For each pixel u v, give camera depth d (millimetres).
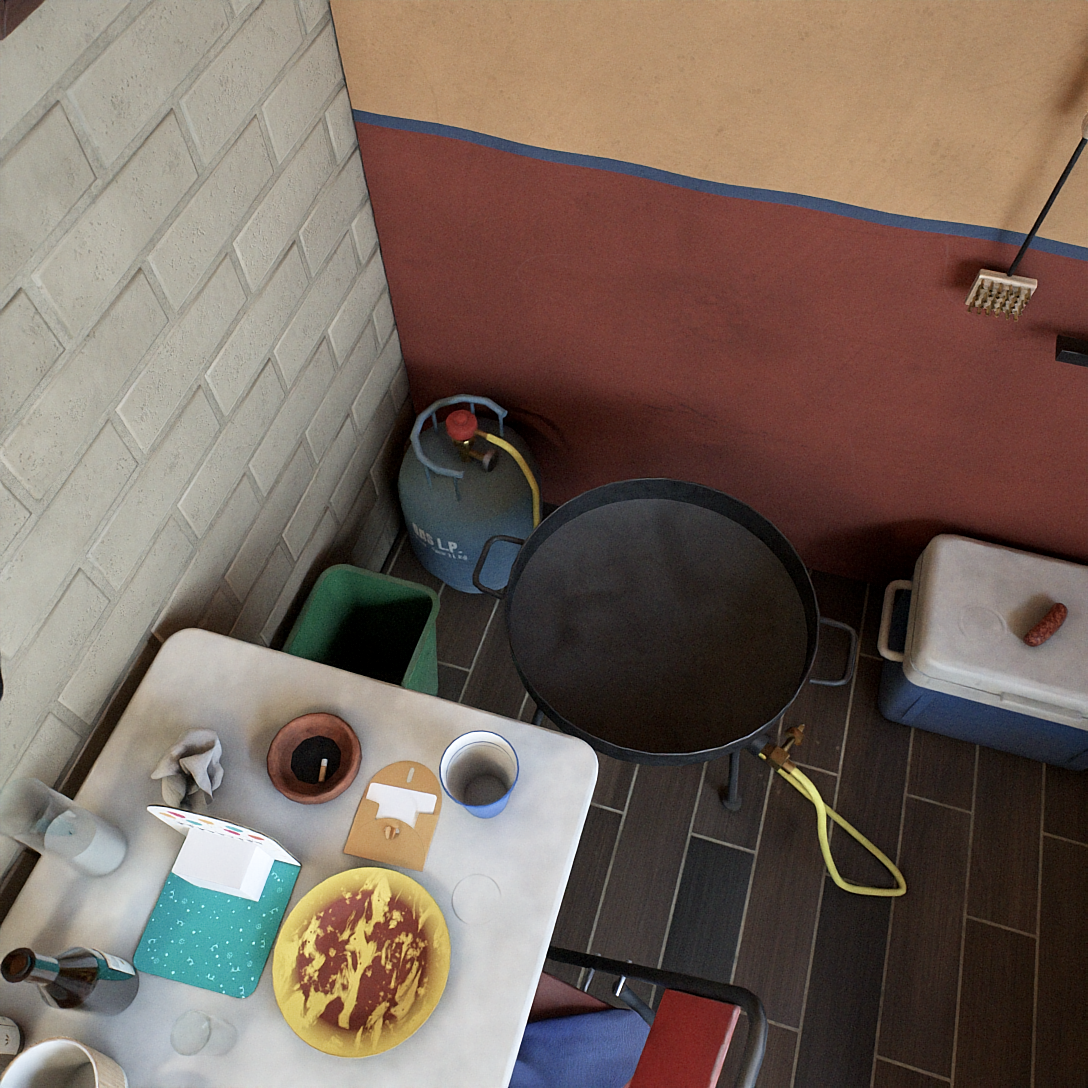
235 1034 1035
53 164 917
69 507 1070
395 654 1995
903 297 1465
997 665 1702
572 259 1601
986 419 1629
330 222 1503
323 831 1149
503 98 1378
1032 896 1807
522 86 1352
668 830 1875
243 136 1214
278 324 1425
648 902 1804
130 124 1006
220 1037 1033
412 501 1878
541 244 1593
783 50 1198
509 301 1733
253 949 1078
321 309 1553
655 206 1459
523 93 1361
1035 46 1107
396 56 1371
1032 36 1099
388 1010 1039
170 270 1138
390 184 1581
